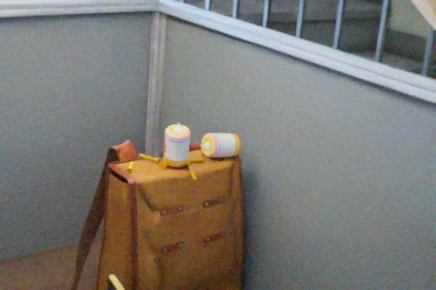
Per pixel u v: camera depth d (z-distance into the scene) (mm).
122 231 1575
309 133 1587
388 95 1400
